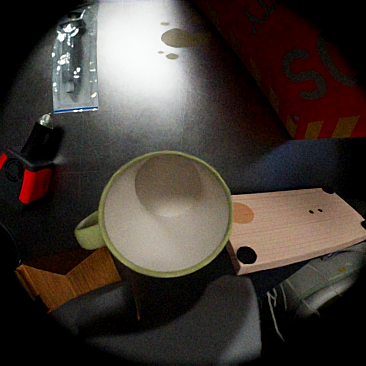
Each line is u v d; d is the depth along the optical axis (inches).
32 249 9.28
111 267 9.55
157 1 8.14
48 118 7.57
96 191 9.23
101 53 8.28
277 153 9.96
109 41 8.23
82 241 5.51
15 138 8.36
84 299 3.28
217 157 9.64
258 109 9.50
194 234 6.97
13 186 7.21
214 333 2.00
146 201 9.48
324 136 7.44
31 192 7.50
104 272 9.03
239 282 3.75
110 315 3.52
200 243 6.16
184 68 8.81
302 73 6.25
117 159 9.12
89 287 7.97
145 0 8.06
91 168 9.04
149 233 7.32
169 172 9.38
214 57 8.88
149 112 8.95
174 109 9.06
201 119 9.27
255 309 2.55
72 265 7.79
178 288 10.55
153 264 5.46
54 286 7.78
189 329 2.15
